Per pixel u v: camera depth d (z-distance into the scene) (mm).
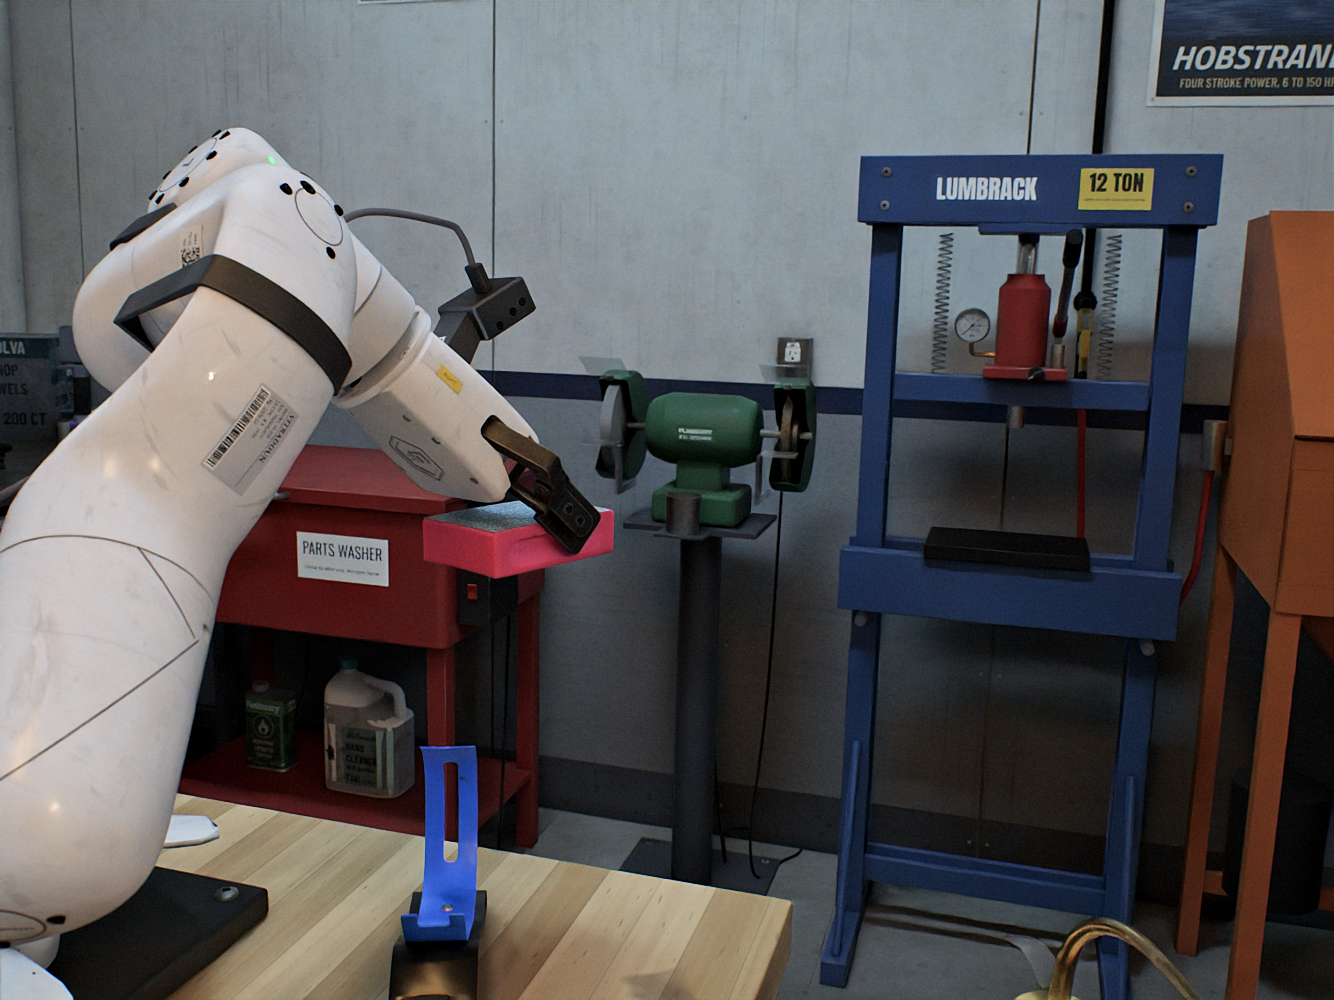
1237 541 2117
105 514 443
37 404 2937
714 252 2718
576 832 2923
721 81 2657
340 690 2623
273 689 2778
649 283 2772
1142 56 2409
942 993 2290
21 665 399
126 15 3070
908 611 2322
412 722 2674
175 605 443
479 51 2809
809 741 2823
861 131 2587
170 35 3041
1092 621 2225
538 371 2884
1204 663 2373
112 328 550
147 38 3062
